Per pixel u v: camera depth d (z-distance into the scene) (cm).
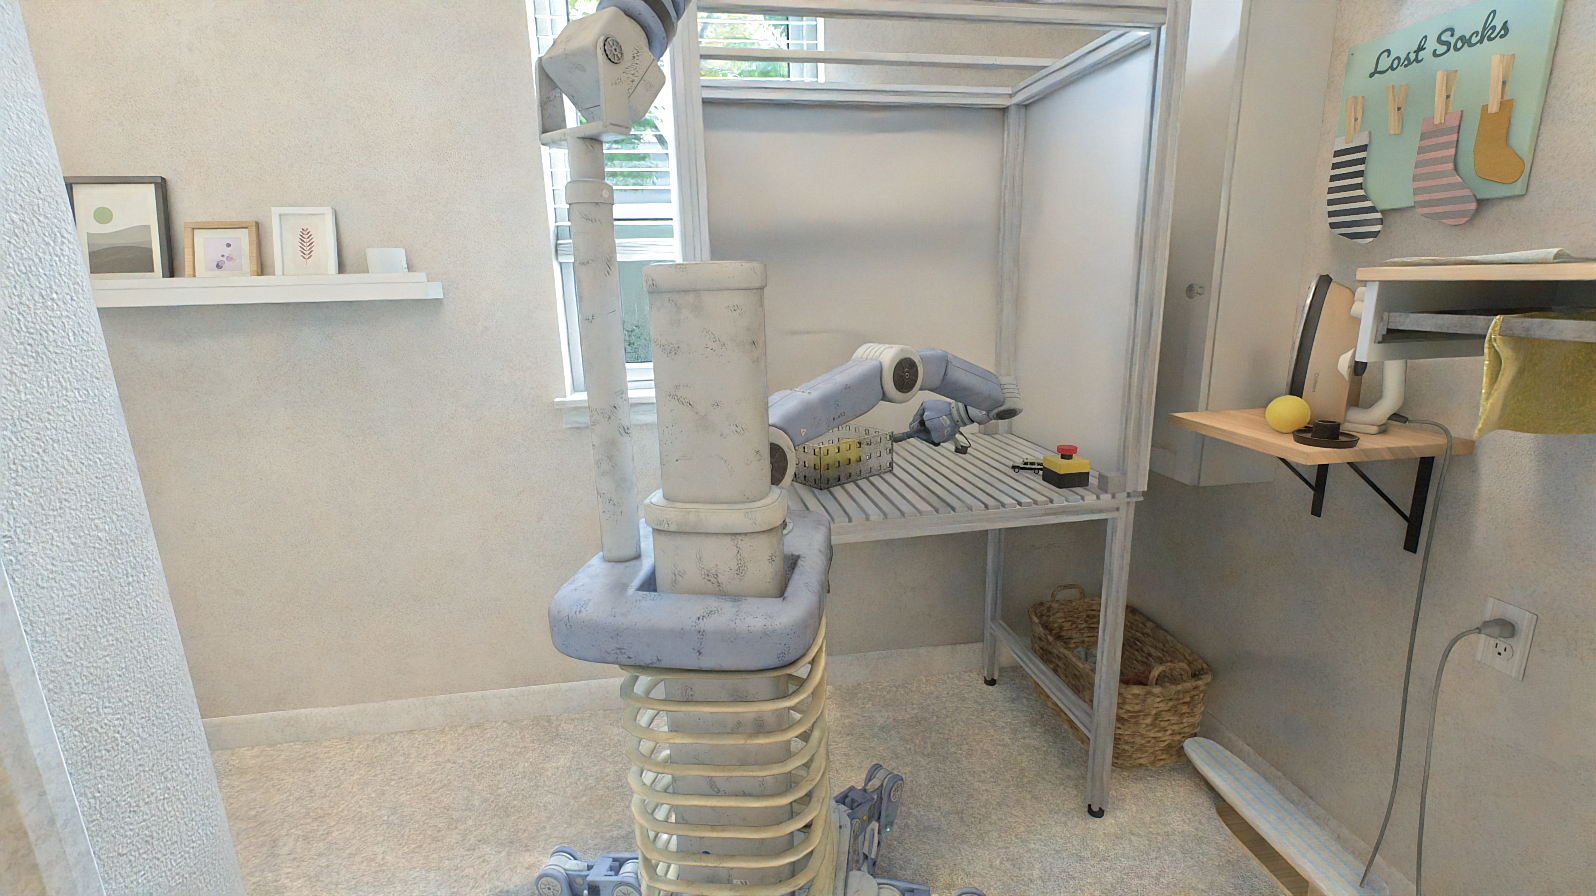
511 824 161.5
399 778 177.7
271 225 165.3
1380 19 126.3
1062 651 185.6
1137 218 131.0
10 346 50.9
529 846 155.0
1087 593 221.2
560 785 173.7
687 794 89.3
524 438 185.0
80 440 56.2
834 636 211.6
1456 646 119.6
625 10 84.8
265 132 160.9
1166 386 160.8
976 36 178.8
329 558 184.6
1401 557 128.2
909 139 175.1
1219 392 149.3
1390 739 132.4
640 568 92.1
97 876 53.6
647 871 94.6
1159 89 123.0
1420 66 118.4
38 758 49.6
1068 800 164.6
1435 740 124.0
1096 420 154.8
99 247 158.0
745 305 79.3
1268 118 137.3
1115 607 146.8
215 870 68.1
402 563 187.7
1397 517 128.5
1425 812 126.6
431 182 168.2
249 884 146.9
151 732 61.5
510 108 167.1
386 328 174.0
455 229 171.3
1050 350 171.5
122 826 58.0
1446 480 119.6
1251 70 134.7
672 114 111.8
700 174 111.5
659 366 82.2
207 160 160.5
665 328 80.6
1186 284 152.2
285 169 163.2
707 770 86.6
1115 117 141.4
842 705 203.4
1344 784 142.8
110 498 58.7
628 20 82.0
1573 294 99.3
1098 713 155.0
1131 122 136.8
